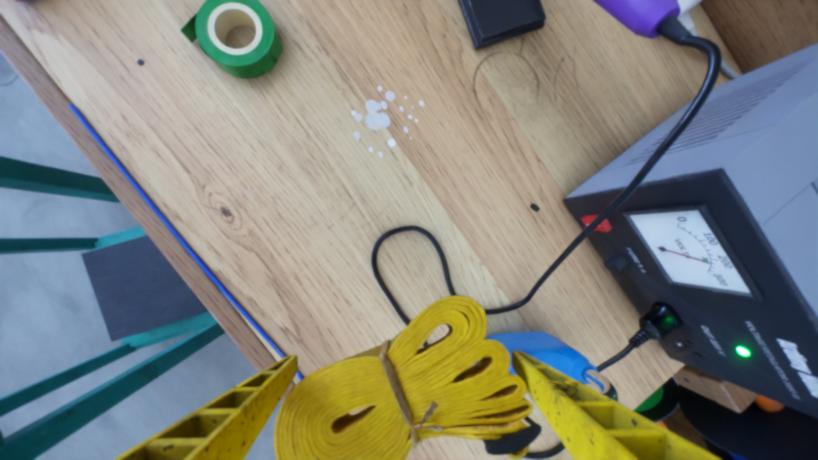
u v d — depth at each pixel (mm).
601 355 295
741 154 157
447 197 277
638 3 162
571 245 224
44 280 1017
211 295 254
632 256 250
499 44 282
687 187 175
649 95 300
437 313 123
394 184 271
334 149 265
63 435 363
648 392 302
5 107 1002
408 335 121
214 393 1081
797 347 179
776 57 285
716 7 298
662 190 189
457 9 277
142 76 247
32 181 417
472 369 130
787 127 160
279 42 252
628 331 299
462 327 120
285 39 260
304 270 262
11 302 1006
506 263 284
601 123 295
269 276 259
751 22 284
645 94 300
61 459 1025
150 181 248
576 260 292
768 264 163
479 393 112
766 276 168
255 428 92
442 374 115
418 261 274
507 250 284
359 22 267
